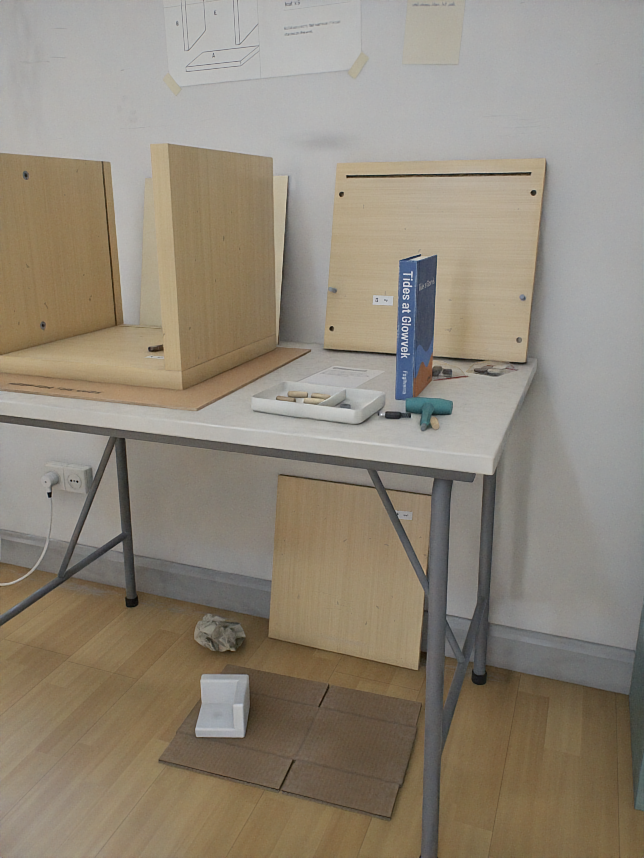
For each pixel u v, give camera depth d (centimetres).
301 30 138.3
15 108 165.7
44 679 155.9
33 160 126.5
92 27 153.5
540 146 129.3
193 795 125.2
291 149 145.5
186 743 136.1
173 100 151.5
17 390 112.9
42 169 128.7
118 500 186.9
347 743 136.0
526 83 127.3
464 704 147.8
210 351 119.2
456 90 131.6
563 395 139.7
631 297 130.7
